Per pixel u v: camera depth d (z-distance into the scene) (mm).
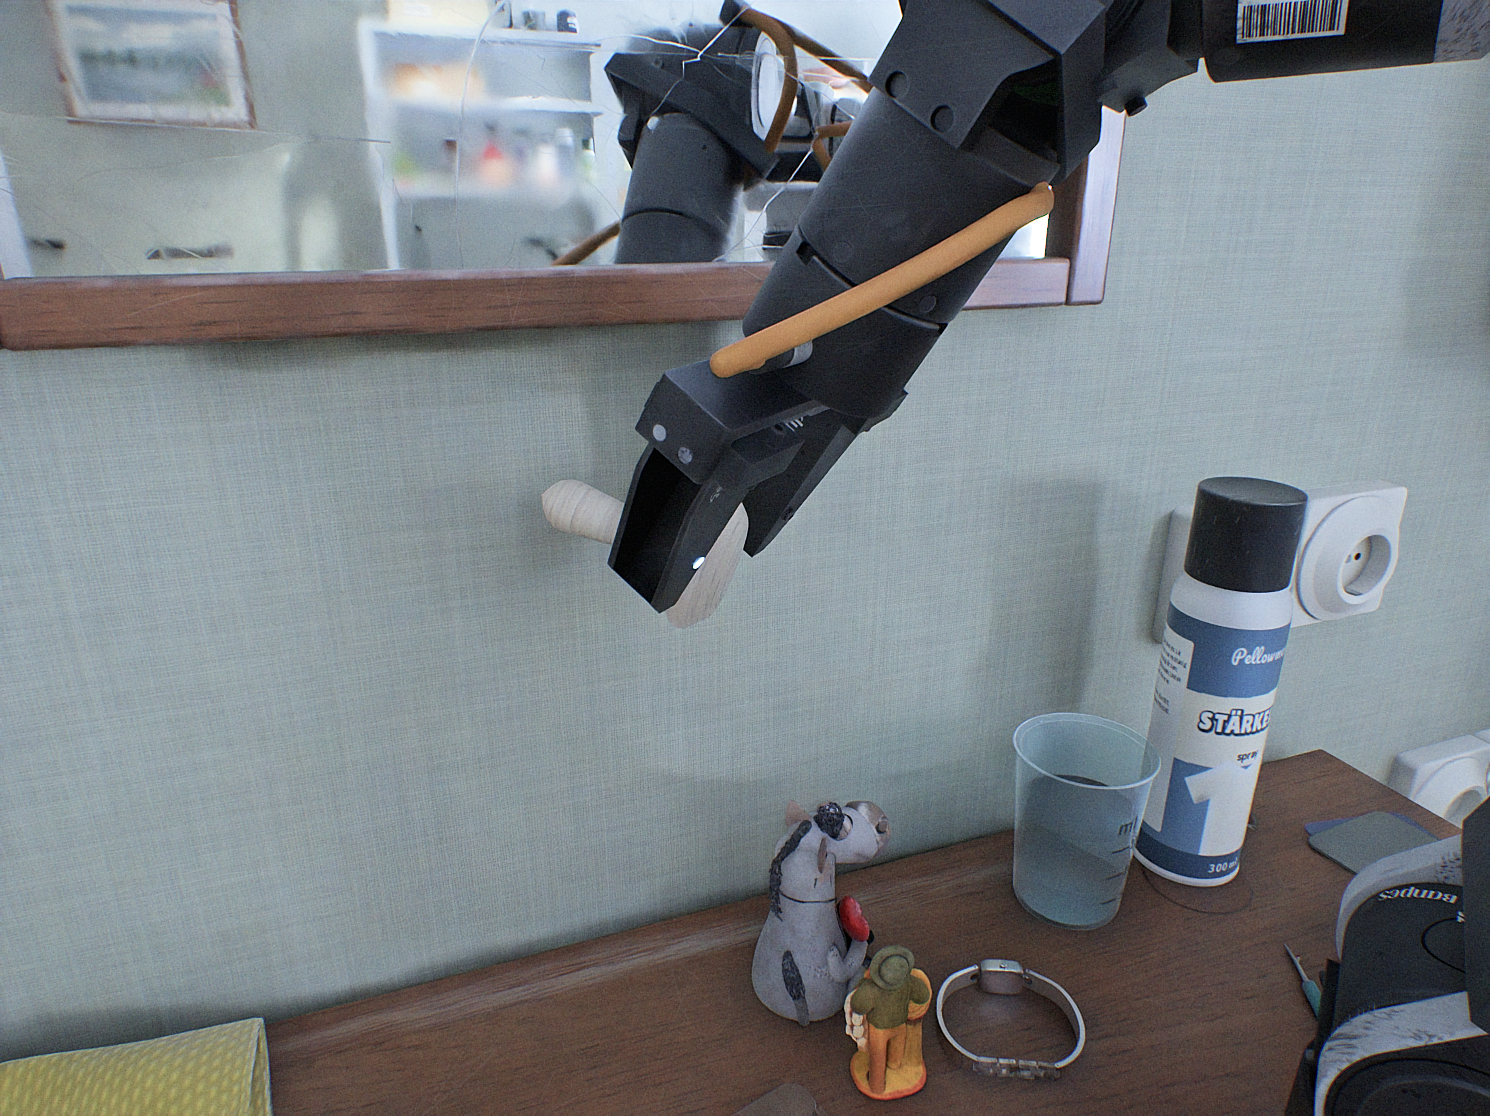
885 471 471
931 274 239
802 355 285
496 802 453
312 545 385
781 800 515
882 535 483
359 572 396
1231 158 485
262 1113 384
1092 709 579
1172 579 555
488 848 460
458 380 385
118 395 345
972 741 551
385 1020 431
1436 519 638
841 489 466
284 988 445
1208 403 532
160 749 390
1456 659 699
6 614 354
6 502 343
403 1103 391
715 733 485
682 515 329
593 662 448
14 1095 363
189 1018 433
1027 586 528
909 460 474
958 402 473
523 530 415
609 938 479
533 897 478
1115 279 483
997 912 497
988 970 440
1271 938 480
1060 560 531
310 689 404
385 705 418
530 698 442
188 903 415
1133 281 488
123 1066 372
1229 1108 390
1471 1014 227
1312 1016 434
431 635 415
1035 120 285
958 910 498
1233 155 484
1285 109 487
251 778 407
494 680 433
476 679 429
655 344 409
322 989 452
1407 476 613
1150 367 509
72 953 404
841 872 548
